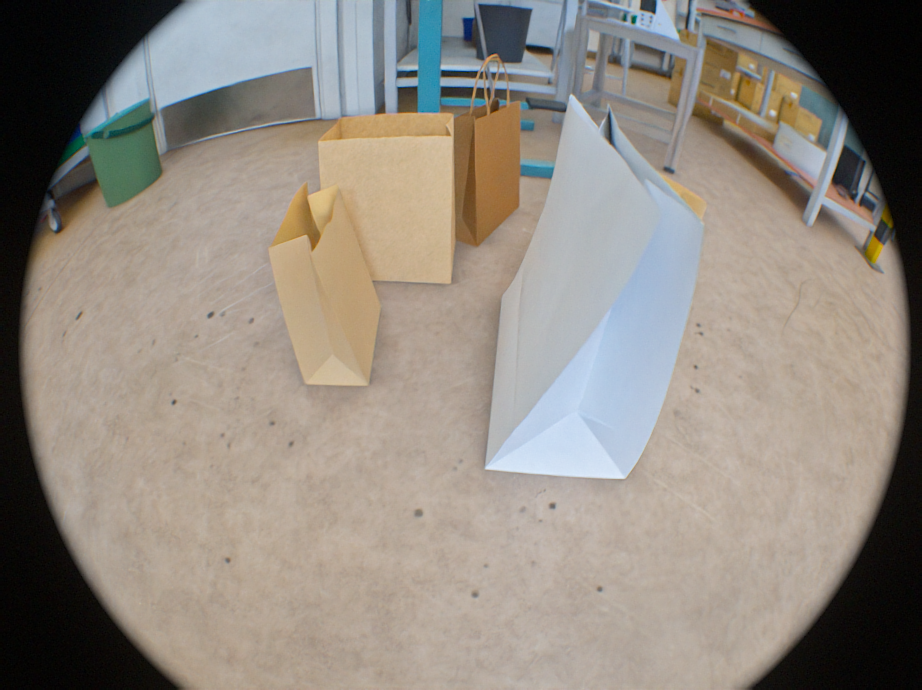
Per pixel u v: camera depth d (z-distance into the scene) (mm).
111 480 388
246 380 531
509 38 1212
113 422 452
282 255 390
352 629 330
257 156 1099
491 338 603
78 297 648
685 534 404
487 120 606
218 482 424
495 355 582
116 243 799
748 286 744
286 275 408
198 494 408
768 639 280
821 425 500
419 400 527
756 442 487
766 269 804
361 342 521
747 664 264
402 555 393
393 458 471
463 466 469
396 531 411
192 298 643
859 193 1579
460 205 732
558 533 415
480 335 606
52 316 602
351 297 491
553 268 397
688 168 1194
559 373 323
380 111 1371
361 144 498
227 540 376
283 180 955
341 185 545
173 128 1222
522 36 1223
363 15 1010
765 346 622
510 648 325
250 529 391
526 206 869
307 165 1016
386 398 527
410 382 545
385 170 527
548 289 403
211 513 395
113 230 854
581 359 344
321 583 361
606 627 336
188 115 1195
